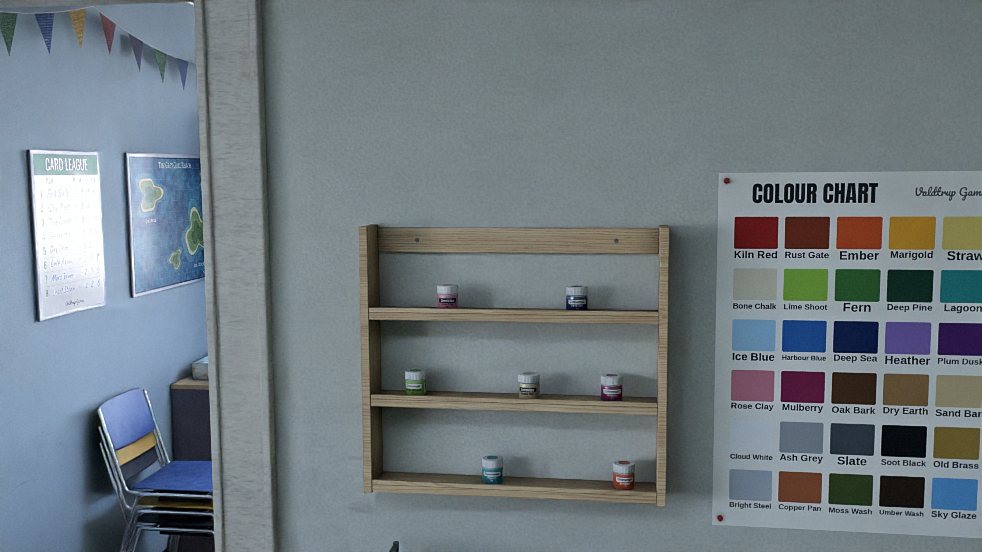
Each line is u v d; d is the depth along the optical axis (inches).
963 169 57.29
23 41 137.58
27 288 138.91
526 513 63.61
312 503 65.81
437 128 61.75
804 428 60.23
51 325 144.65
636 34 59.27
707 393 60.97
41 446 142.59
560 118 60.51
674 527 62.21
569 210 61.04
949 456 59.10
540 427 62.84
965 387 58.53
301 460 65.59
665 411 58.65
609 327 61.46
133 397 164.50
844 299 59.03
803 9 57.67
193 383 181.47
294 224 63.87
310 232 63.77
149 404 168.08
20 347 137.50
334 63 62.30
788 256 59.26
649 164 59.99
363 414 61.58
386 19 61.49
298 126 63.11
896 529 60.05
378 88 62.04
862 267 58.67
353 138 62.64
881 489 59.93
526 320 59.37
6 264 134.29
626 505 62.53
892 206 58.04
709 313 60.42
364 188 62.89
